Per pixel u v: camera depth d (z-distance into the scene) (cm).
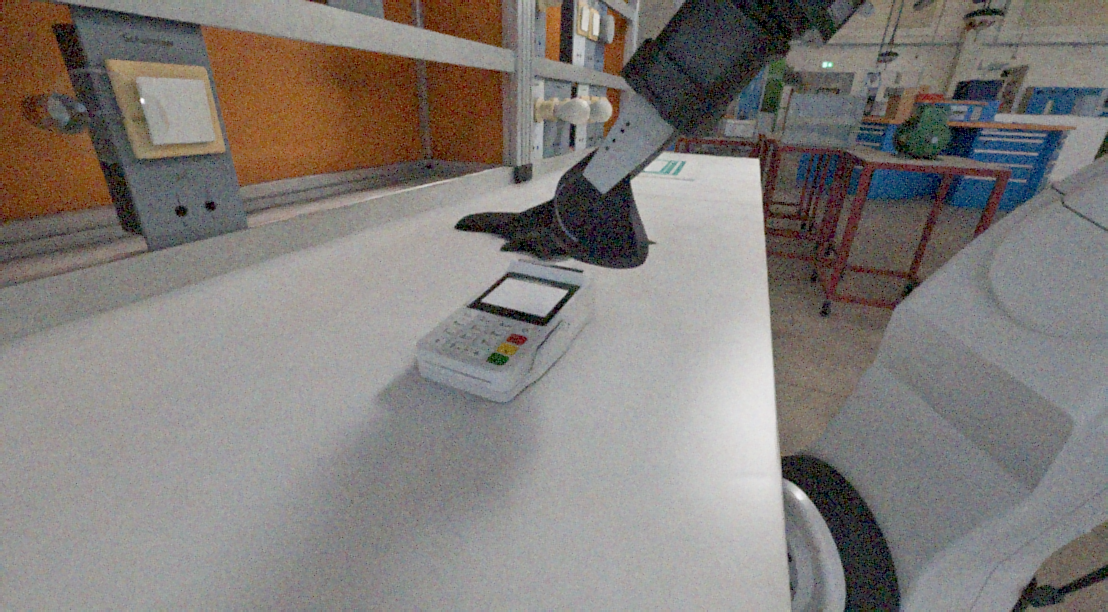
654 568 19.9
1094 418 19.5
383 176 103.5
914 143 204.0
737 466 25.7
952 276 24.4
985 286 22.8
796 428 147.2
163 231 44.5
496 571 19.5
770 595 18.9
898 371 30.5
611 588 19.0
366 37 61.9
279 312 41.6
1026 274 20.3
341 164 93.4
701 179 127.3
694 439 27.7
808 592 33.9
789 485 37.3
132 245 57.7
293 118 81.8
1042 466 22.3
